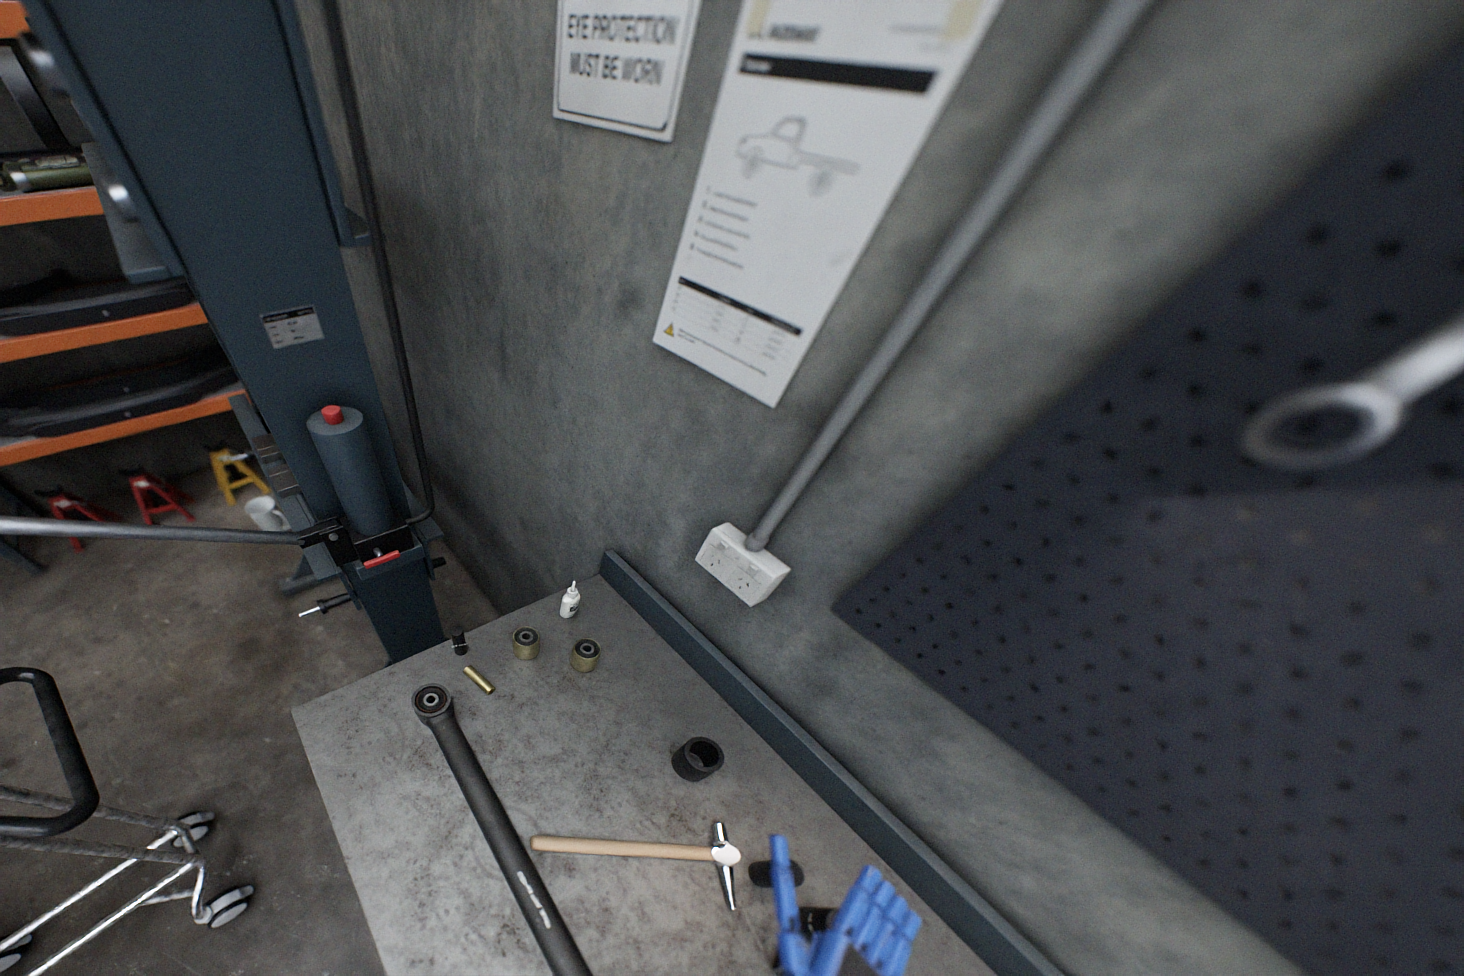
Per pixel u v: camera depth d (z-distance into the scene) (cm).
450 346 120.3
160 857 108.6
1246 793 34.2
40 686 81.0
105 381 196.9
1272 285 24.7
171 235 50.4
